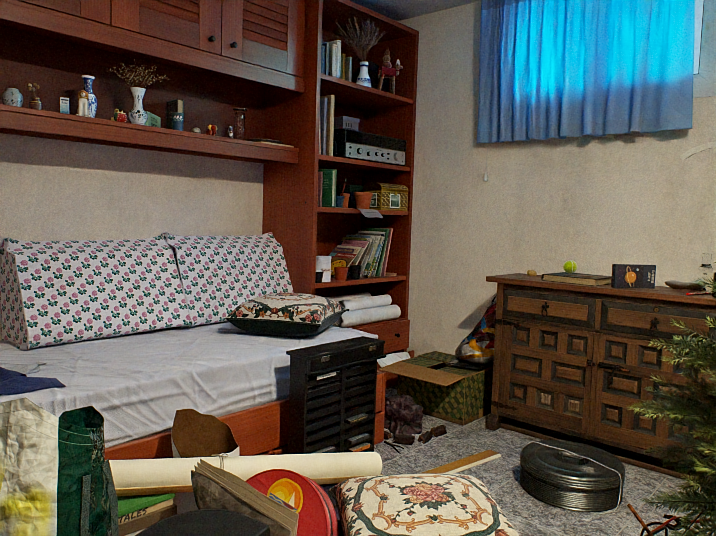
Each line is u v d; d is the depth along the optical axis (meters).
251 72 2.798
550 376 2.793
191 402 2.007
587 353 2.673
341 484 1.713
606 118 2.827
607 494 2.167
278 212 3.234
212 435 1.955
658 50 2.724
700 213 2.662
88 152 2.578
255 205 3.288
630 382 2.556
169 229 2.901
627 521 2.101
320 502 1.585
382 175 3.807
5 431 1.151
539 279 2.893
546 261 3.149
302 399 2.166
